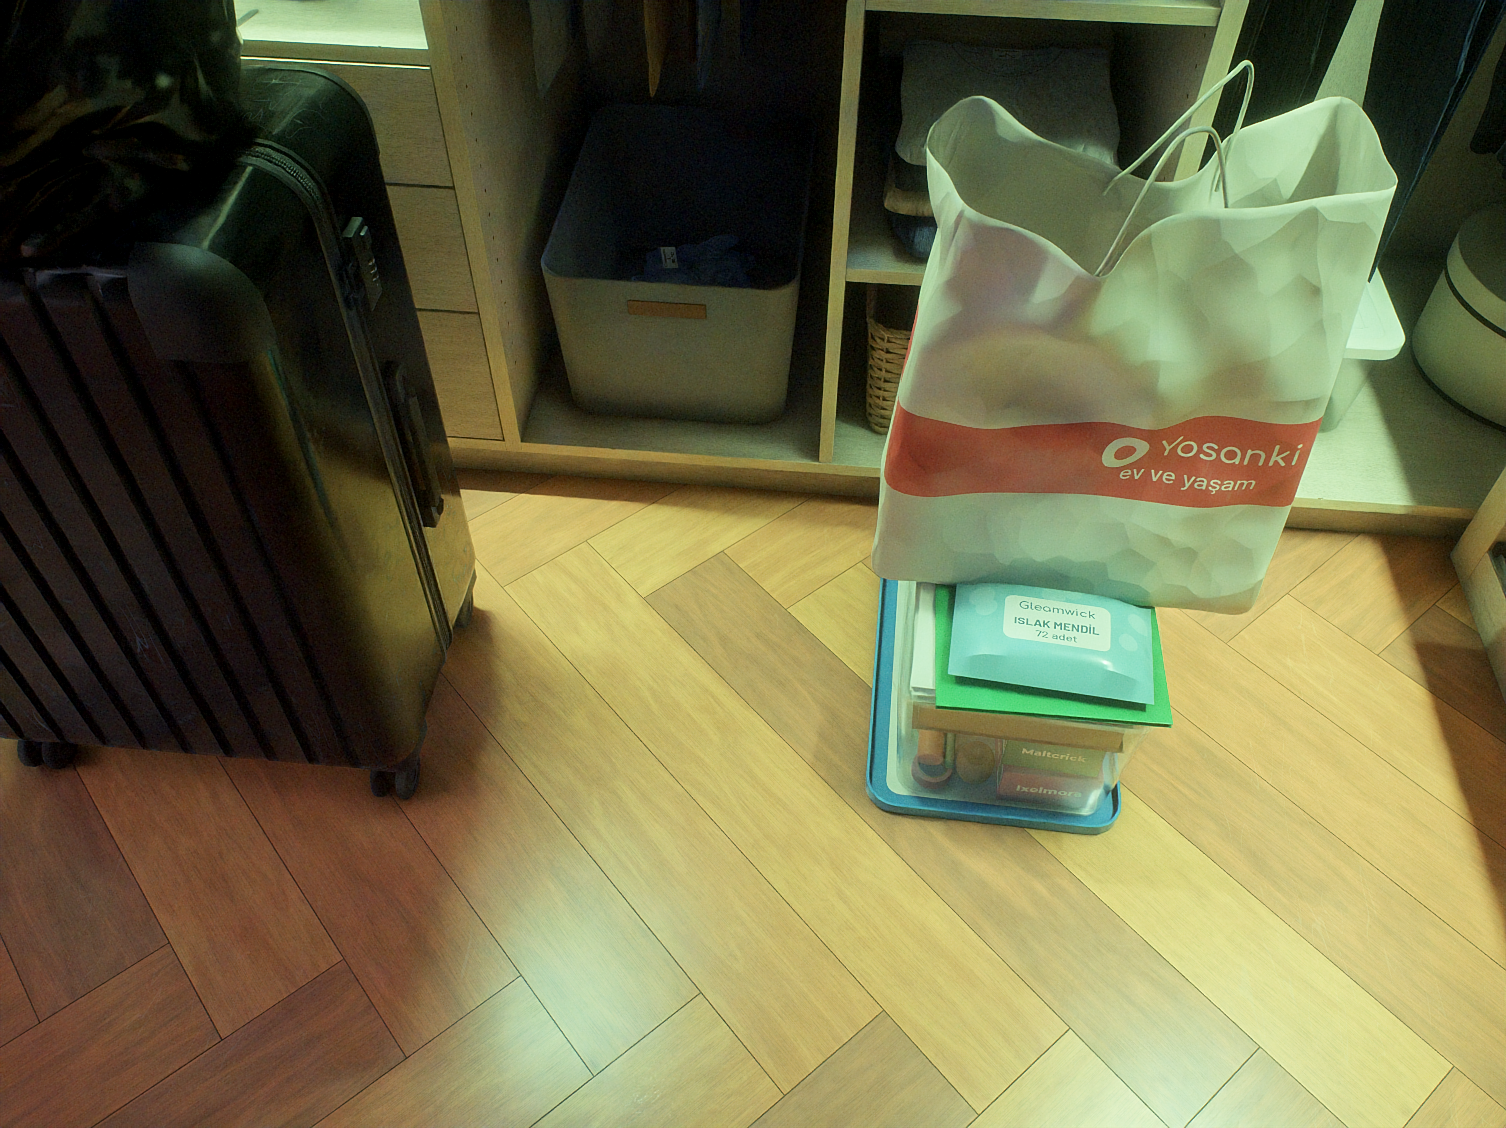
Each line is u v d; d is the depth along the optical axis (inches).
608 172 74.79
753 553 66.50
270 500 40.97
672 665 61.49
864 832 55.38
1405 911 53.08
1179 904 53.20
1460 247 67.51
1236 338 41.66
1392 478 65.70
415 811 55.94
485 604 64.01
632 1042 49.12
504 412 65.57
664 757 57.93
